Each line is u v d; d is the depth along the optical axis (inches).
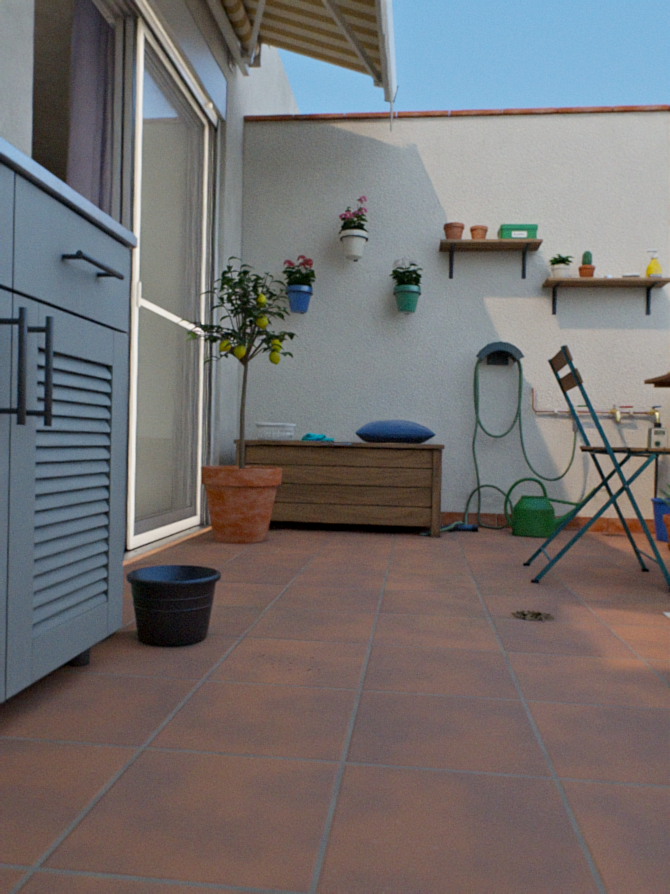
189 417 138.37
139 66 109.50
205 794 36.03
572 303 152.76
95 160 135.50
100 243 51.98
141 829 32.68
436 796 36.41
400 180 156.50
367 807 35.14
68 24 150.88
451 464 155.97
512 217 153.94
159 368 133.59
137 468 113.23
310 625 69.41
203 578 61.64
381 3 106.52
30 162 41.61
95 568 53.56
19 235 41.50
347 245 151.01
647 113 150.64
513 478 154.54
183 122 139.81
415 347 156.55
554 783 38.12
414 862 30.63
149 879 29.01
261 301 125.64
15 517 41.85
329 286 158.48
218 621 70.07
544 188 153.14
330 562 105.62
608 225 151.77
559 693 52.03
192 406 143.73
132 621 69.27
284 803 35.33
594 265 152.18
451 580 94.01
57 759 39.50
